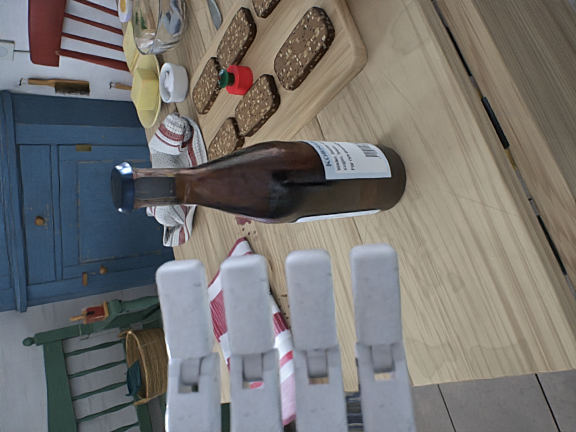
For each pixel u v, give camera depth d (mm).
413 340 359
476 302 309
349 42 364
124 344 1928
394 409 118
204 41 613
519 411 1026
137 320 1991
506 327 293
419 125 335
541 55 369
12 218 1541
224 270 122
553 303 266
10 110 1425
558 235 285
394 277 120
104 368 1848
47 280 1720
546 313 270
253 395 123
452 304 326
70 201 1654
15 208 1525
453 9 330
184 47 670
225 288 123
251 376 128
